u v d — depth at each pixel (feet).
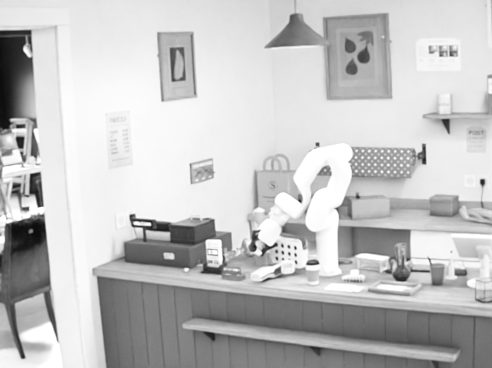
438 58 17.049
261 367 12.417
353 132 18.276
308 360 11.993
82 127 13.365
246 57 17.975
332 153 12.019
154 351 13.402
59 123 12.895
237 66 17.652
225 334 12.644
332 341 11.436
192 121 16.212
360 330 11.502
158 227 14.020
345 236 18.207
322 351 11.854
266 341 12.298
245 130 18.040
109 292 13.673
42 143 13.144
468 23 16.615
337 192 12.219
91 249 13.655
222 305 12.583
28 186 41.247
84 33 13.301
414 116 17.525
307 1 18.307
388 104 17.771
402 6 17.254
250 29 18.088
